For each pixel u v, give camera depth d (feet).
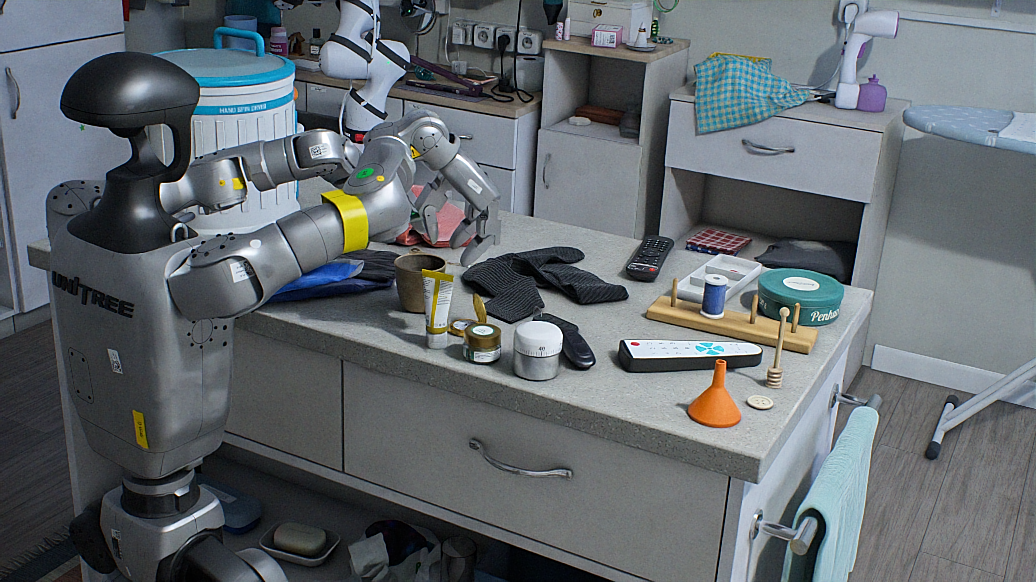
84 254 4.100
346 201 4.053
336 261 5.587
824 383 5.561
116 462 4.424
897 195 11.309
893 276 11.586
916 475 9.986
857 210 11.507
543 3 12.038
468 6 12.937
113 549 4.634
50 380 10.853
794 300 5.376
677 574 4.689
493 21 12.845
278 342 5.368
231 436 5.733
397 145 4.334
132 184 4.054
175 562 4.536
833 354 5.193
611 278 5.887
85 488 6.549
